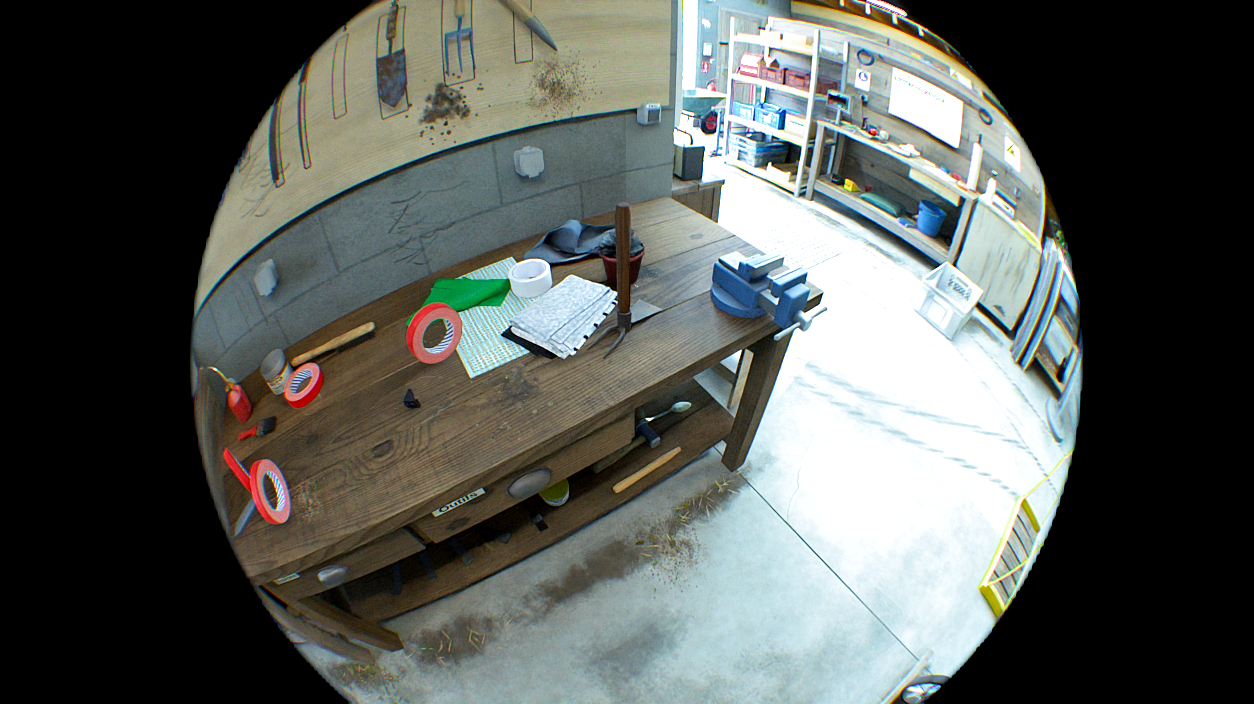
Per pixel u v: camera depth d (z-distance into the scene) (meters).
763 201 3.463
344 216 0.785
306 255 0.763
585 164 1.129
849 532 1.380
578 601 1.236
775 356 1.137
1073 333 1.363
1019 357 2.043
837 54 2.720
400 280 1.001
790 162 4.067
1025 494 1.300
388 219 0.876
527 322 0.824
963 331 2.260
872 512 1.429
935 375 1.965
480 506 0.719
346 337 0.812
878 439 1.685
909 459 1.593
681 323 0.889
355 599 0.954
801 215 3.301
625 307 0.820
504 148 0.954
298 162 0.586
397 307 0.943
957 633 0.902
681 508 1.496
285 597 0.508
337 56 0.454
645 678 1.035
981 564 1.122
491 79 0.782
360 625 0.823
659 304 0.935
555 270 1.035
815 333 2.197
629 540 1.406
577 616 1.196
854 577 1.241
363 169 0.731
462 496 0.639
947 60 2.672
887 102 2.658
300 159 0.585
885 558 1.275
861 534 1.366
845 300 2.429
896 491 1.485
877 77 2.567
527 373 0.785
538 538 1.209
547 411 0.723
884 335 2.199
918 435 1.683
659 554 1.367
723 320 0.898
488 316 0.903
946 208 2.709
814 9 4.146
